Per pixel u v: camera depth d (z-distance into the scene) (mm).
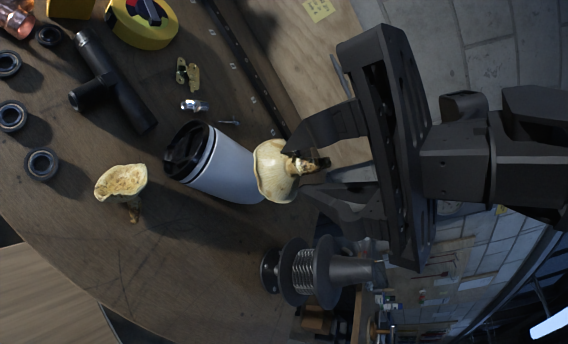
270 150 172
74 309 164
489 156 54
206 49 343
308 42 526
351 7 425
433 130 94
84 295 185
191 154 209
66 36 122
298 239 363
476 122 78
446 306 1488
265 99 477
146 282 171
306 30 503
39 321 113
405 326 2141
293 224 477
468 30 362
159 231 204
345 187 156
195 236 246
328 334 1402
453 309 1514
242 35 483
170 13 238
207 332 209
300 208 529
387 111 88
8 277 98
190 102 263
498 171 52
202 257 245
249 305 287
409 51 79
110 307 129
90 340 162
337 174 857
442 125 95
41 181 104
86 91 134
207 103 294
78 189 135
